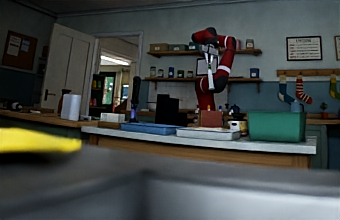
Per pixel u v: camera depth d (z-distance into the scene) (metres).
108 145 1.746
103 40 6.896
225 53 2.552
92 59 5.067
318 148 2.795
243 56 4.049
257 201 0.249
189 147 1.561
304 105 3.553
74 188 0.212
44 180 0.218
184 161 0.360
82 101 4.701
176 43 4.502
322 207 0.228
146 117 3.601
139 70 4.598
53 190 0.196
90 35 5.035
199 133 1.558
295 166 1.330
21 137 0.284
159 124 1.924
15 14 4.846
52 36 4.318
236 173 0.300
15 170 0.235
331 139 3.311
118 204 0.255
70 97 1.954
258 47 4.008
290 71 3.731
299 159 1.333
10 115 2.064
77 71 4.702
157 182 0.289
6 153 0.269
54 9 5.458
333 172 0.304
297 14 3.943
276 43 3.931
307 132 2.884
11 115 2.060
